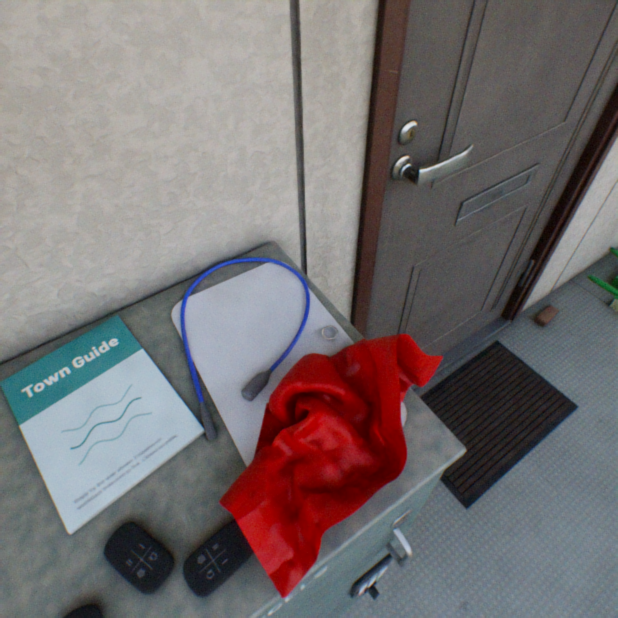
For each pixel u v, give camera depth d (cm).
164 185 51.6
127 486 42.6
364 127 63.9
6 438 46.9
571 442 141.1
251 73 48.9
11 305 50.2
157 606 36.7
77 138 43.0
